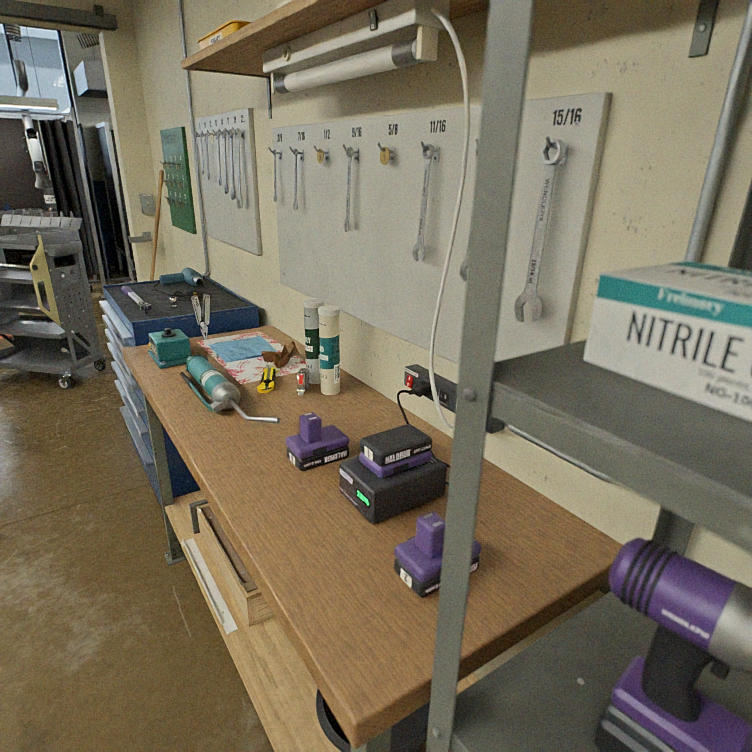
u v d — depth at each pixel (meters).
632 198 0.756
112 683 1.575
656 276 0.404
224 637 1.429
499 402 0.397
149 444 2.048
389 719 0.623
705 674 0.625
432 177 1.077
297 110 1.537
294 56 1.152
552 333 0.900
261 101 1.730
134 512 2.340
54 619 1.790
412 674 0.649
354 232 1.372
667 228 0.723
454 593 0.493
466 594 0.478
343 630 0.708
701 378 0.363
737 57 0.599
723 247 0.670
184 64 1.517
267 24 1.040
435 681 0.557
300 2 0.921
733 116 0.617
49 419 3.160
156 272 3.404
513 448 1.062
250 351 1.729
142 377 1.520
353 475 0.932
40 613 1.812
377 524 0.918
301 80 1.182
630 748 0.508
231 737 1.433
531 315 0.931
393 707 0.619
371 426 1.261
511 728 0.561
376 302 1.350
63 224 3.569
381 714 0.610
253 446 1.162
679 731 0.476
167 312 1.946
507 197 0.346
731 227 0.658
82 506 2.374
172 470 2.060
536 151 0.854
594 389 0.386
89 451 2.822
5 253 6.297
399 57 0.892
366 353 1.481
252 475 1.055
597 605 0.721
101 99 6.732
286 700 1.264
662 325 0.380
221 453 1.132
